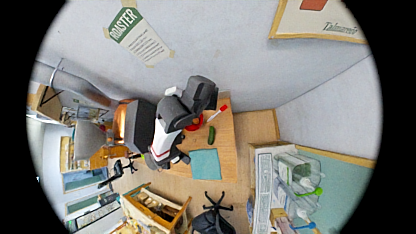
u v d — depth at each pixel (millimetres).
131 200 980
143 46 179
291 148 649
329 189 223
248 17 127
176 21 136
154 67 272
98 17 70
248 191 1034
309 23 91
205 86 164
